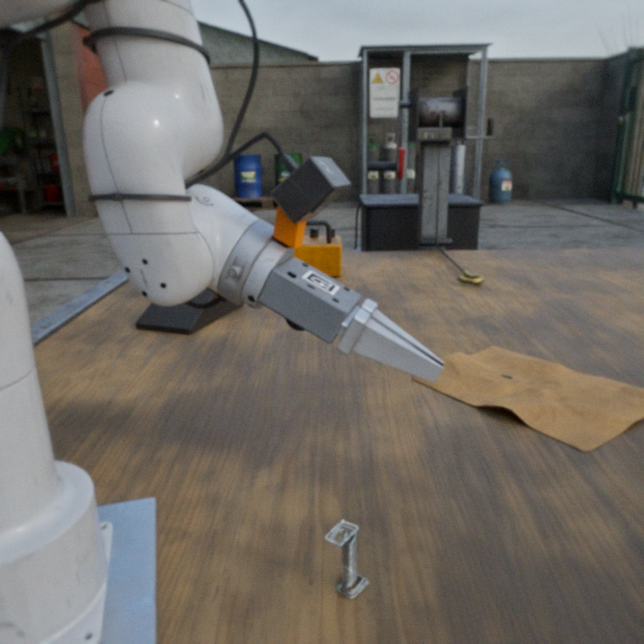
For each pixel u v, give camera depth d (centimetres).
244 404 71.4
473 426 64.6
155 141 38.9
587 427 62.8
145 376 80.7
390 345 46.5
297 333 97.7
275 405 70.9
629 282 127.5
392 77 688.2
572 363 82.1
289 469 56.9
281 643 36.9
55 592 35.1
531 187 817.0
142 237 41.6
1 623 33.3
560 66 765.5
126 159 38.7
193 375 80.7
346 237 515.0
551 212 664.6
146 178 39.3
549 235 505.2
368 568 43.3
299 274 48.1
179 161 40.6
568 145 797.8
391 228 193.3
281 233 47.2
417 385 75.9
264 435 63.7
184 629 38.1
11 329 32.6
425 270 143.3
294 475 55.8
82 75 677.0
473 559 44.0
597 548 44.8
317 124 794.3
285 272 46.8
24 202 772.9
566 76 769.3
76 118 678.0
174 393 75.0
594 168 807.1
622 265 144.7
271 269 46.5
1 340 32.0
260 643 36.9
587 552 44.4
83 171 697.6
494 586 41.2
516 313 106.3
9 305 32.2
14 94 782.0
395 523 48.4
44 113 776.2
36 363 86.4
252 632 37.8
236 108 789.1
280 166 748.0
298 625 38.3
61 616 35.8
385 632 37.5
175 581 42.4
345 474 55.8
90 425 66.7
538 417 64.4
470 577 42.2
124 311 113.0
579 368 80.2
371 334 46.1
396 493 52.6
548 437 61.8
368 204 190.3
